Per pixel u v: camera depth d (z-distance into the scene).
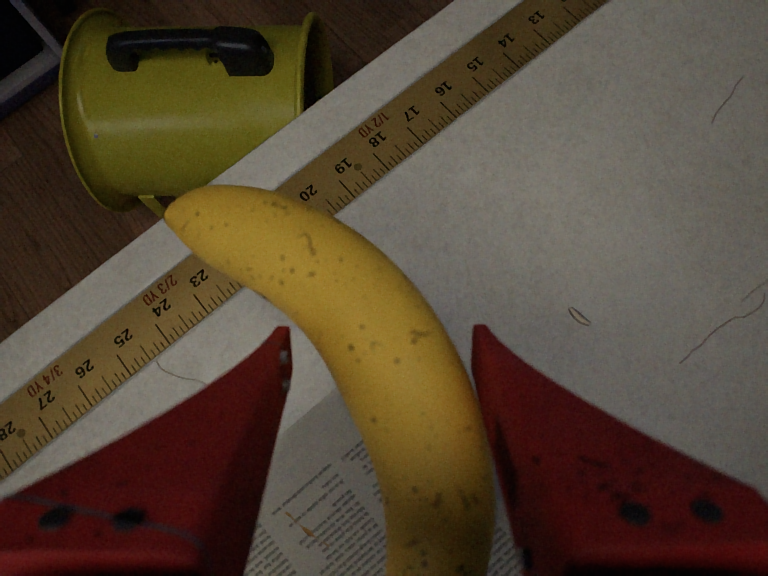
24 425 0.300
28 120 1.399
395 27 1.426
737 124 0.330
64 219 1.323
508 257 0.314
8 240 1.315
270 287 0.161
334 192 0.329
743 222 0.314
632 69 0.342
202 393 0.122
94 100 0.962
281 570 0.276
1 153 1.378
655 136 0.330
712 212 0.316
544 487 0.094
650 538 0.081
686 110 0.334
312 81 1.200
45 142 1.380
